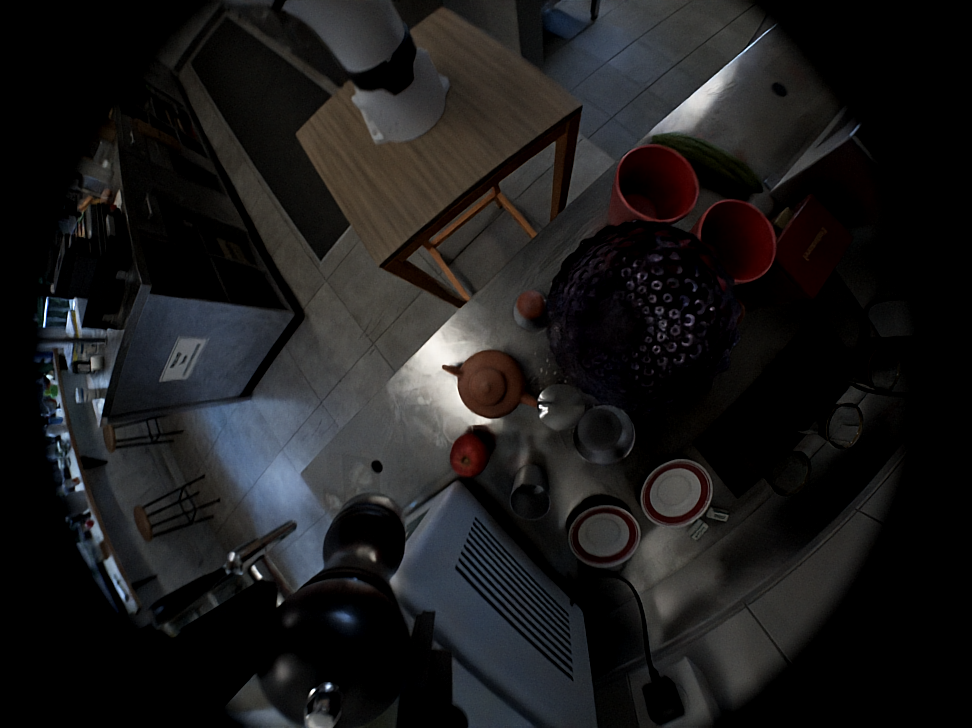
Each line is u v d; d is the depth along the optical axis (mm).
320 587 74
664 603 315
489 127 403
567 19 1216
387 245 444
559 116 377
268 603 70
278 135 1714
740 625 223
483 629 221
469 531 327
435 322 1396
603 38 1173
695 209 345
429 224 435
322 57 1063
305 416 1603
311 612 64
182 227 1171
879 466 204
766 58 298
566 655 259
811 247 246
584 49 1201
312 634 60
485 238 1336
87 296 665
